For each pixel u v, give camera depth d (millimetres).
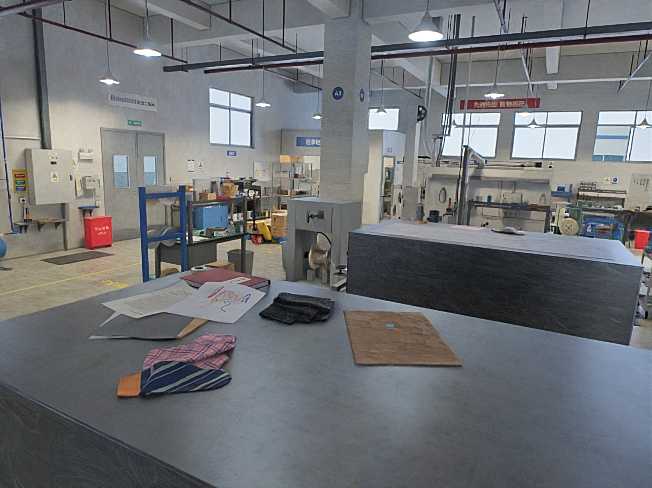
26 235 7403
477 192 8100
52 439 759
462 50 7788
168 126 9845
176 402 769
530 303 2329
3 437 851
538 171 7566
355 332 1118
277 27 7490
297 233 6345
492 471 623
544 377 914
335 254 6023
